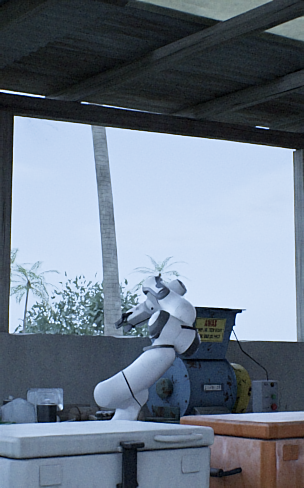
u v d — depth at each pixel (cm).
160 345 338.5
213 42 394.9
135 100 525.4
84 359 461.7
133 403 351.9
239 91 509.9
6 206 443.9
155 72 430.9
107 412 382.4
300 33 420.9
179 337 341.7
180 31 407.3
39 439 168.7
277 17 365.3
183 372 438.2
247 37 384.5
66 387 453.2
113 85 451.6
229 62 458.1
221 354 457.5
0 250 439.5
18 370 437.0
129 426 197.1
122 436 180.6
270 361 546.4
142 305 394.2
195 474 191.7
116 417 352.3
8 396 432.2
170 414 441.9
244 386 463.5
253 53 446.2
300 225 584.6
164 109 549.4
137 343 484.0
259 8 373.9
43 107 466.1
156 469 185.2
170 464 187.6
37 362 444.1
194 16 390.2
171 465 187.8
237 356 529.6
